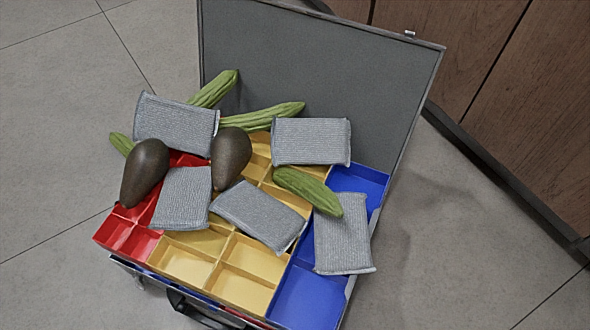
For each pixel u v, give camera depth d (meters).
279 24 0.625
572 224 0.668
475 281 0.729
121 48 1.049
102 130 0.910
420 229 0.782
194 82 0.986
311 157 0.648
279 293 0.589
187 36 1.072
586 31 0.504
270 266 0.611
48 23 1.101
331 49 0.617
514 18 0.578
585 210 0.633
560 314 0.698
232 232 0.599
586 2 0.488
